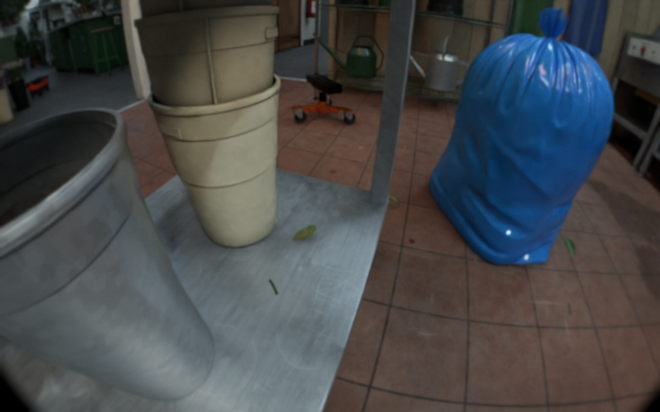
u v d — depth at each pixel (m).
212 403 0.203
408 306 0.530
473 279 0.585
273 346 0.291
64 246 0.085
